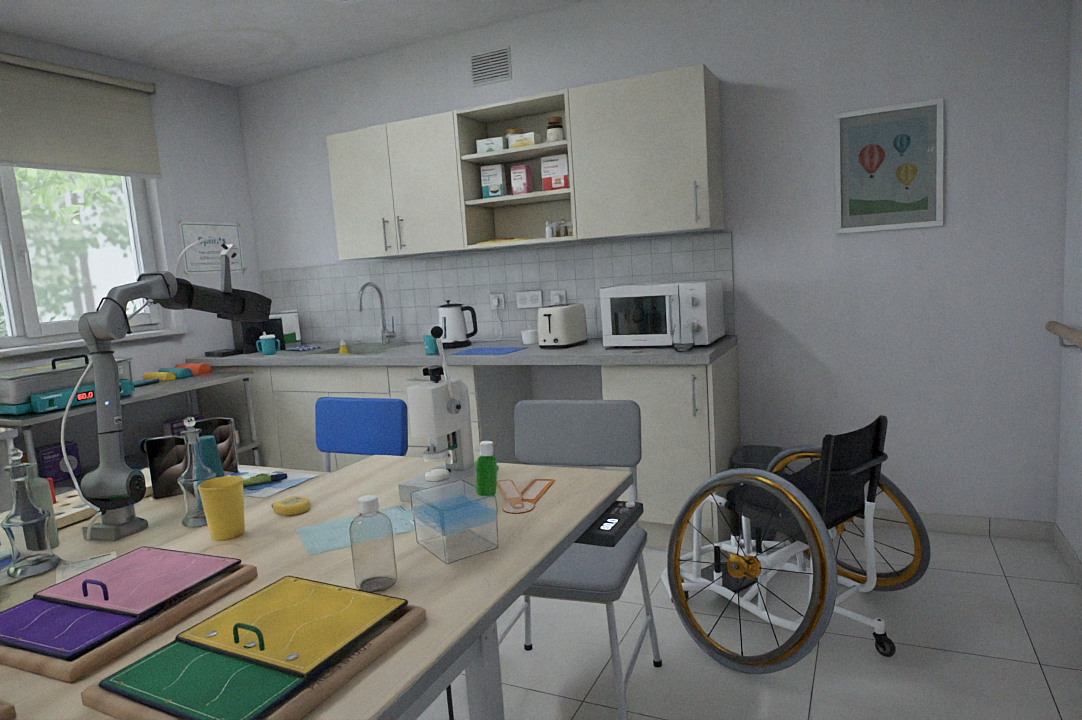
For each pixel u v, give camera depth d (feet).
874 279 9.658
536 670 7.119
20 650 2.850
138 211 12.436
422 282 12.868
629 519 4.269
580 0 10.798
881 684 6.483
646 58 10.538
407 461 5.600
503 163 11.707
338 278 13.708
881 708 6.147
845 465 6.773
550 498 4.467
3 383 9.137
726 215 10.384
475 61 11.723
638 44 10.558
